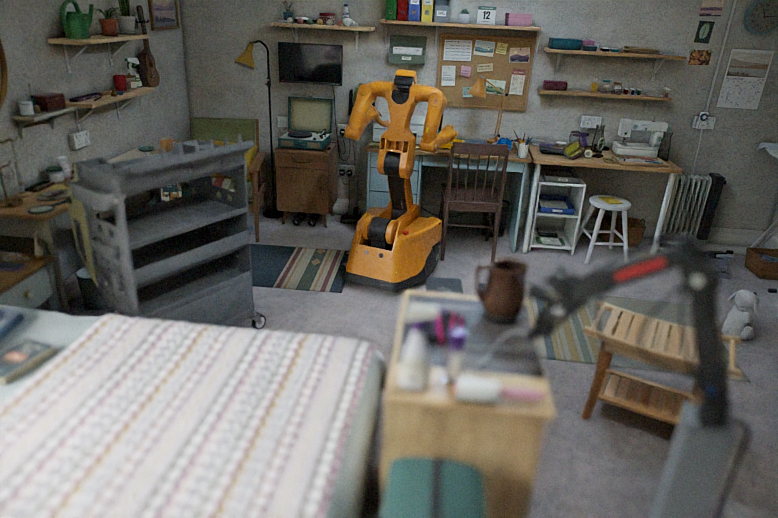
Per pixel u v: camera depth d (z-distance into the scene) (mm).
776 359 3184
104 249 2464
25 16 2892
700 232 4541
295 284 3753
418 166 4224
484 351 1633
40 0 2987
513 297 1740
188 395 1752
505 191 4793
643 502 2209
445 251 4375
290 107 4677
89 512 1344
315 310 3459
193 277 2999
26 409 1666
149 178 2382
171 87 4473
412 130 4306
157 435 1589
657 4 4137
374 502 2152
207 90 4745
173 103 4528
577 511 2155
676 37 4208
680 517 1459
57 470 1460
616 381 2719
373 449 2407
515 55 4365
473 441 1468
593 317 3523
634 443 2511
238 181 2864
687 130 4459
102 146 3637
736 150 4478
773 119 4359
